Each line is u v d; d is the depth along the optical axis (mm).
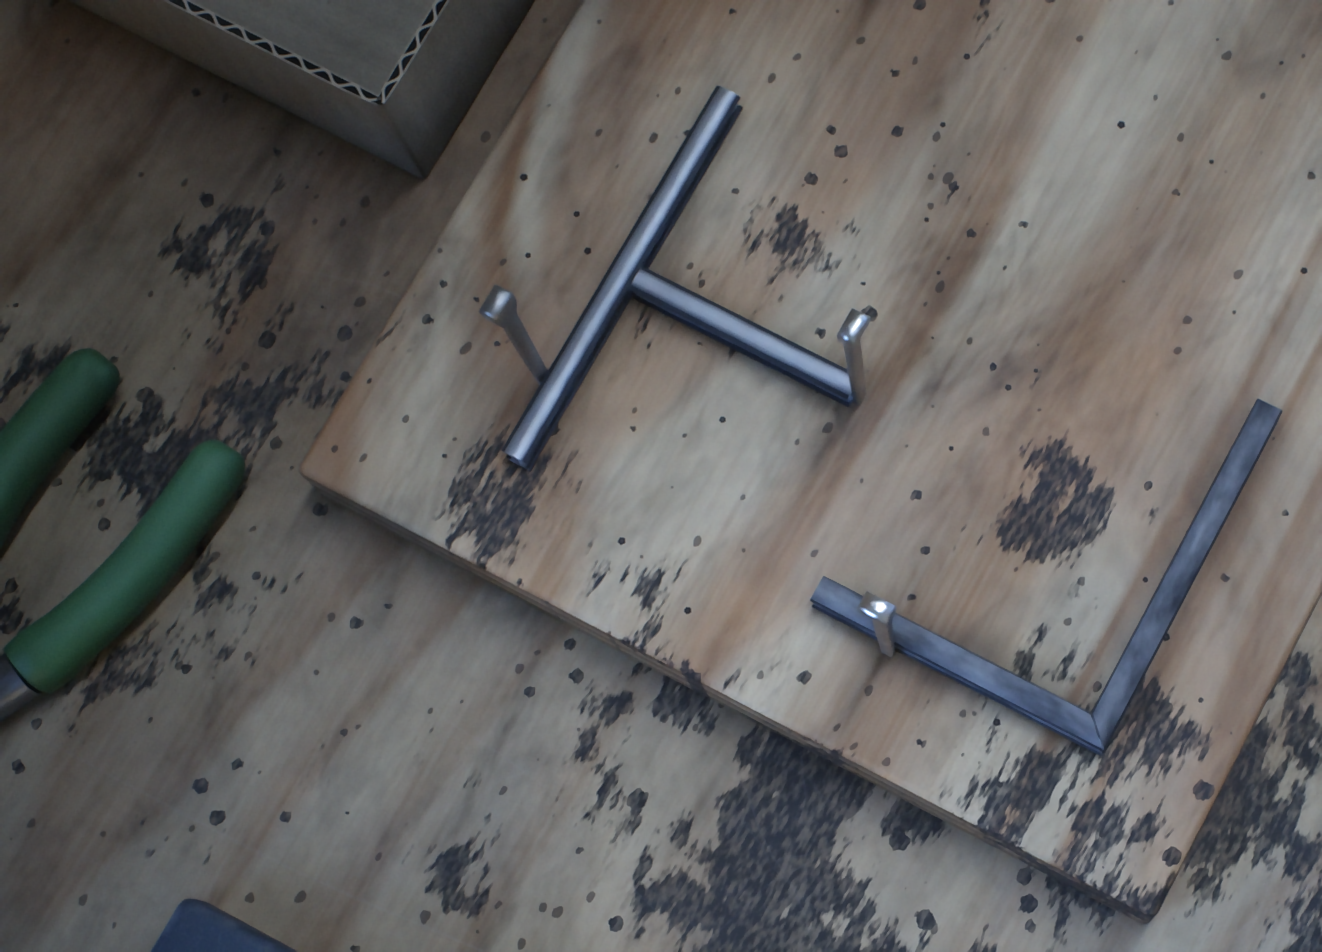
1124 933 434
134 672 444
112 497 450
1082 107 445
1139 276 438
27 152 464
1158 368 435
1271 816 438
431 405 434
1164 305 437
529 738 441
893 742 421
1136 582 427
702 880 436
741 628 425
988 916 434
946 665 417
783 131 444
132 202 462
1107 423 433
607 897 435
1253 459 425
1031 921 434
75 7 470
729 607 426
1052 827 418
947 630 425
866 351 436
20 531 449
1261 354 435
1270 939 433
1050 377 435
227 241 460
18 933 434
